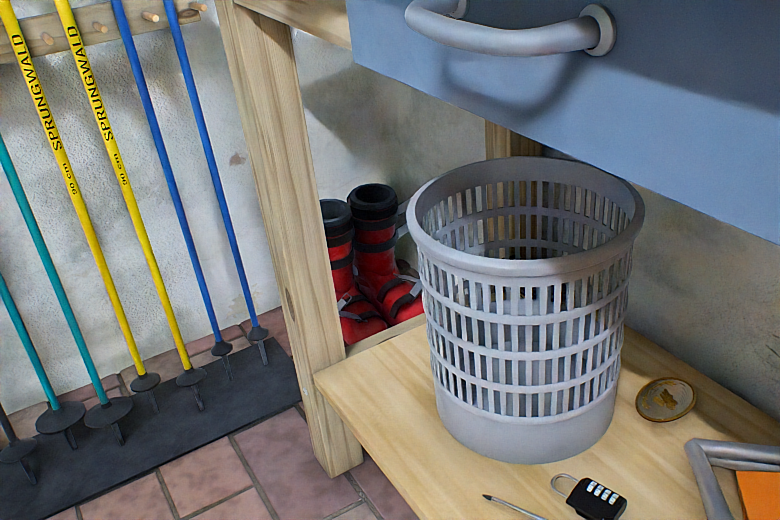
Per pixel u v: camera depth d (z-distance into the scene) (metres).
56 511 1.112
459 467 0.836
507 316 0.716
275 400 1.272
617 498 0.757
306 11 0.591
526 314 0.711
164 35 1.197
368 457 1.146
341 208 1.335
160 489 1.136
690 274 0.914
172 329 1.197
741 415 0.859
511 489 0.802
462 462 0.842
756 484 0.729
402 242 1.621
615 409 0.888
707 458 0.790
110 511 1.108
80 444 1.230
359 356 1.026
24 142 1.162
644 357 0.962
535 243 0.925
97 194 1.248
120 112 1.213
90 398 1.344
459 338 0.768
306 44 1.331
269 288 1.507
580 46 0.294
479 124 1.201
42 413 1.205
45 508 1.119
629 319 1.038
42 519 1.105
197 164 1.318
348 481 1.111
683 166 0.284
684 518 0.749
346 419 0.931
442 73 0.412
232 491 1.117
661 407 0.870
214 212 1.377
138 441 1.221
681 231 0.898
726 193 0.271
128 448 1.210
